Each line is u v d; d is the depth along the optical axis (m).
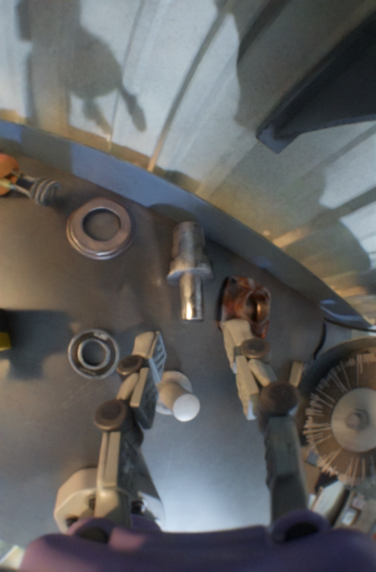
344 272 0.340
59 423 0.187
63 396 0.198
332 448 0.139
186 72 0.133
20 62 0.103
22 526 0.103
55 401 0.192
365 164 0.147
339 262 0.321
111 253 0.255
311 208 0.245
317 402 0.189
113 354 0.221
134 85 0.153
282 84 0.117
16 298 0.200
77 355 0.205
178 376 0.247
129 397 0.064
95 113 0.197
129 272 0.265
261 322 0.291
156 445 0.224
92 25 0.084
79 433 0.193
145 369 0.076
